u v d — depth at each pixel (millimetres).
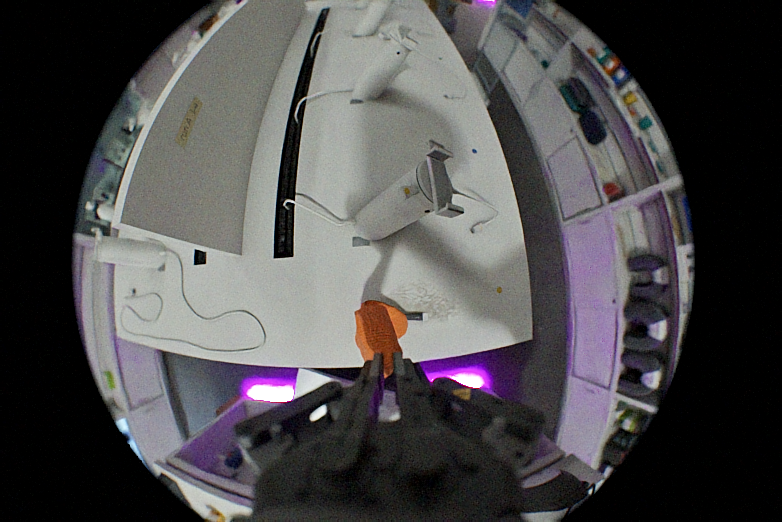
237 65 213
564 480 115
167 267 295
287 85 359
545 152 1242
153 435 625
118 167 662
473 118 362
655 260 531
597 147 849
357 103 353
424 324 305
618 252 750
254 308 297
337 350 295
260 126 341
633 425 427
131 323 270
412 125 350
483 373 1156
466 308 310
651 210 564
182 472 299
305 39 392
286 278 305
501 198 338
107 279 608
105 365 518
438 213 181
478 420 65
